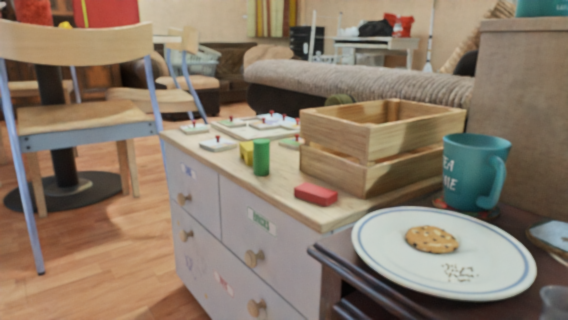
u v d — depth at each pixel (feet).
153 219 5.289
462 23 12.401
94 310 3.519
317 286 1.893
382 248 1.456
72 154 6.066
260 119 3.753
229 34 16.810
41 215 5.284
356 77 3.395
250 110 13.353
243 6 16.884
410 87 2.913
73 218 5.296
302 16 18.452
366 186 1.959
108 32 3.949
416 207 1.737
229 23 16.681
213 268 2.988
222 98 13.995
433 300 1.201
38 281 3.927
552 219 1.754
